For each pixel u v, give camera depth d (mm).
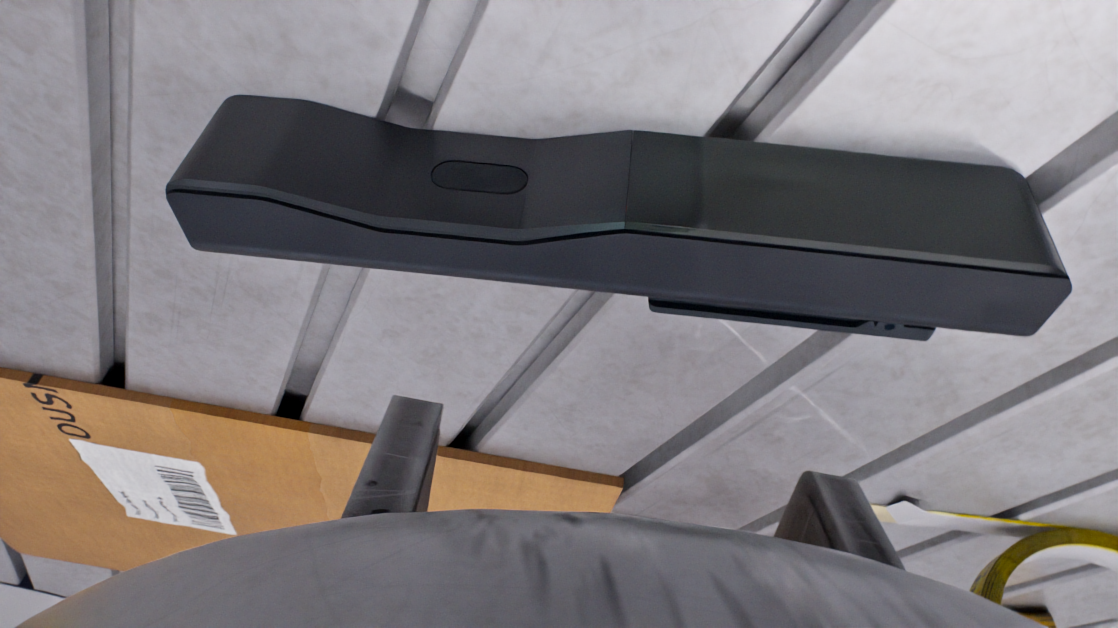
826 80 129
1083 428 203
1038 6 115
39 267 200
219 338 217
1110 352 182
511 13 126
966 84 127
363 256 141
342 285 210
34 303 214
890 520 259
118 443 275
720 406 230
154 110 152
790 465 237
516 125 145
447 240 135
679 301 151
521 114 143
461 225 132
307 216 134
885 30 121
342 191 134
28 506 342
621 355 201
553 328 215
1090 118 129
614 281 139
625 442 238
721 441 230
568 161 140
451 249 137
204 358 227
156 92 148
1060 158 146
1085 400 193
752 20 122
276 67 140
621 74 133
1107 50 119
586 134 144
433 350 209
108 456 285
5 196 179
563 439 241
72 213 181
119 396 247
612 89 136
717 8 121
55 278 203
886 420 211
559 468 255
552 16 126
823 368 195
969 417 213
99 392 247
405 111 160
